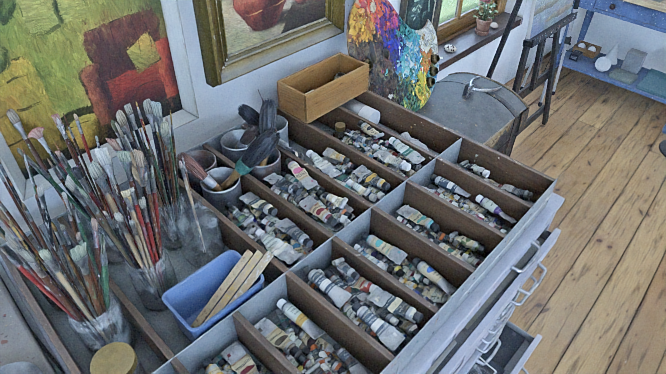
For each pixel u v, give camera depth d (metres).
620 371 1.630
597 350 1.695
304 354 0.883
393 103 1.443
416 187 1.144
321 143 1.337
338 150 1.296
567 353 1.687
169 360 0.787
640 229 2.183
